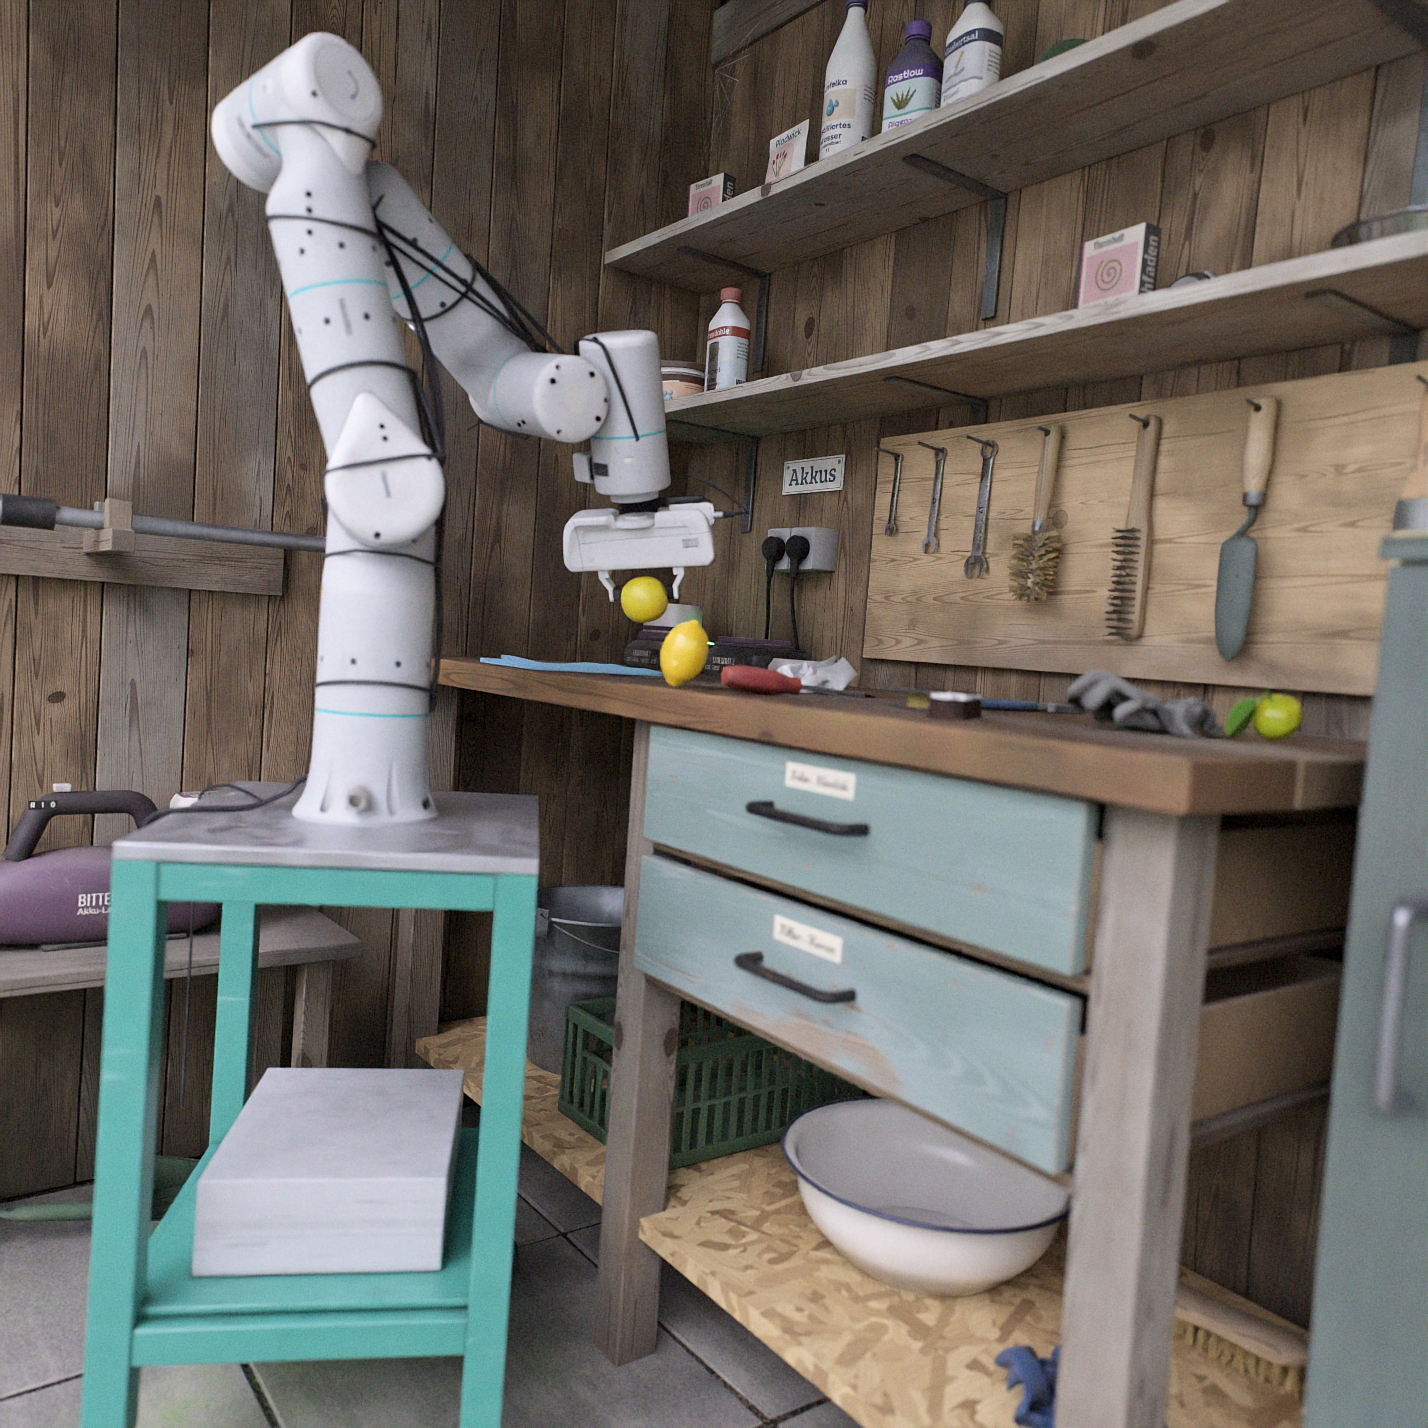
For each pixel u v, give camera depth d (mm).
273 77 1177
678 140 2288
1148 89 1404
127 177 1734
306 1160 1258
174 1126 1897
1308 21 1245
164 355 1783
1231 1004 1075
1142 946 886
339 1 1890
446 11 1994
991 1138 972
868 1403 1138
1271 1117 1116
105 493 1754
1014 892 958
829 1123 1541
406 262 1330
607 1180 1483
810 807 1160
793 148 1955
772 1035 1201
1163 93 1411
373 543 1241
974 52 1590
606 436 1447
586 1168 1582
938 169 1650
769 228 1942
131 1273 1127
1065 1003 917
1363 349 1329
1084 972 940
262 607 1900
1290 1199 1376
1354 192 1343
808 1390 1444
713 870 2279
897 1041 1059
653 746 1385
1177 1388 1203
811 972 1154
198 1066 1909
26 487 1693
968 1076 993
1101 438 1572
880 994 1077
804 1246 1420
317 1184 1218
